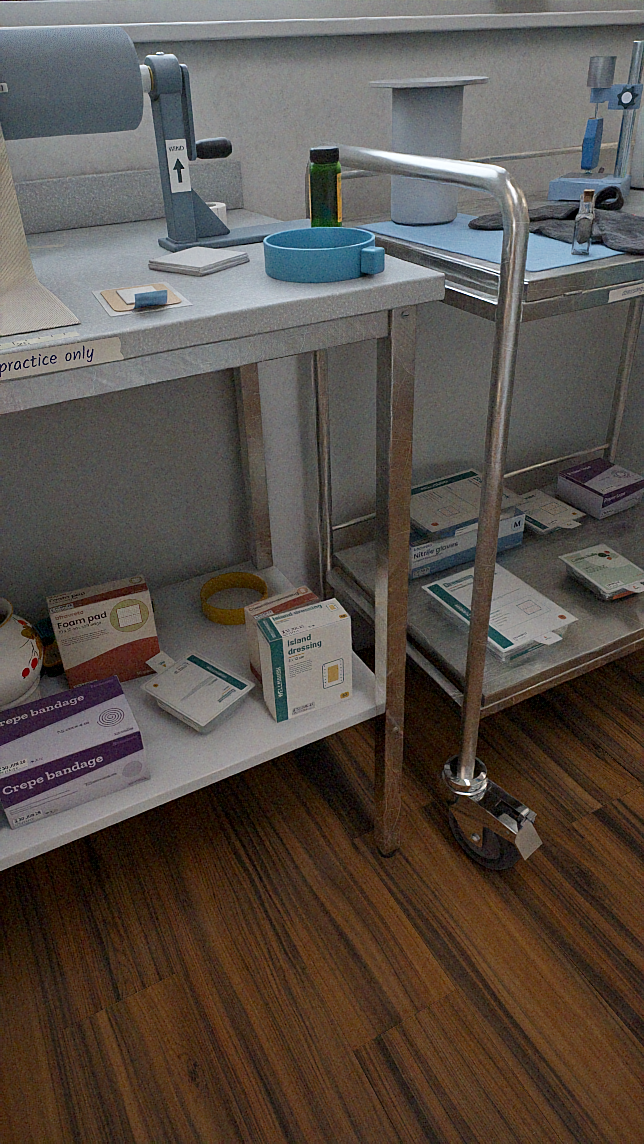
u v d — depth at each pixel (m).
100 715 0.971
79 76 0.742
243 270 0.798
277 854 1.253
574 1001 1.045
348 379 1.355
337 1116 0.943
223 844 1.273
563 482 1.550
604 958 1.092
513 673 1.143
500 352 0.829
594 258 0.867
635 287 0.872
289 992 1.069
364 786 1.362
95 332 0.635
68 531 1.244
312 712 1.083
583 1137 0.915
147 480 1.267
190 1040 1.021
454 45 1.169
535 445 1.647
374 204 1.228
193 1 1.022
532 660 1.166
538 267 0.842
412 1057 0.994
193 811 1.331
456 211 1.072
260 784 1.375
